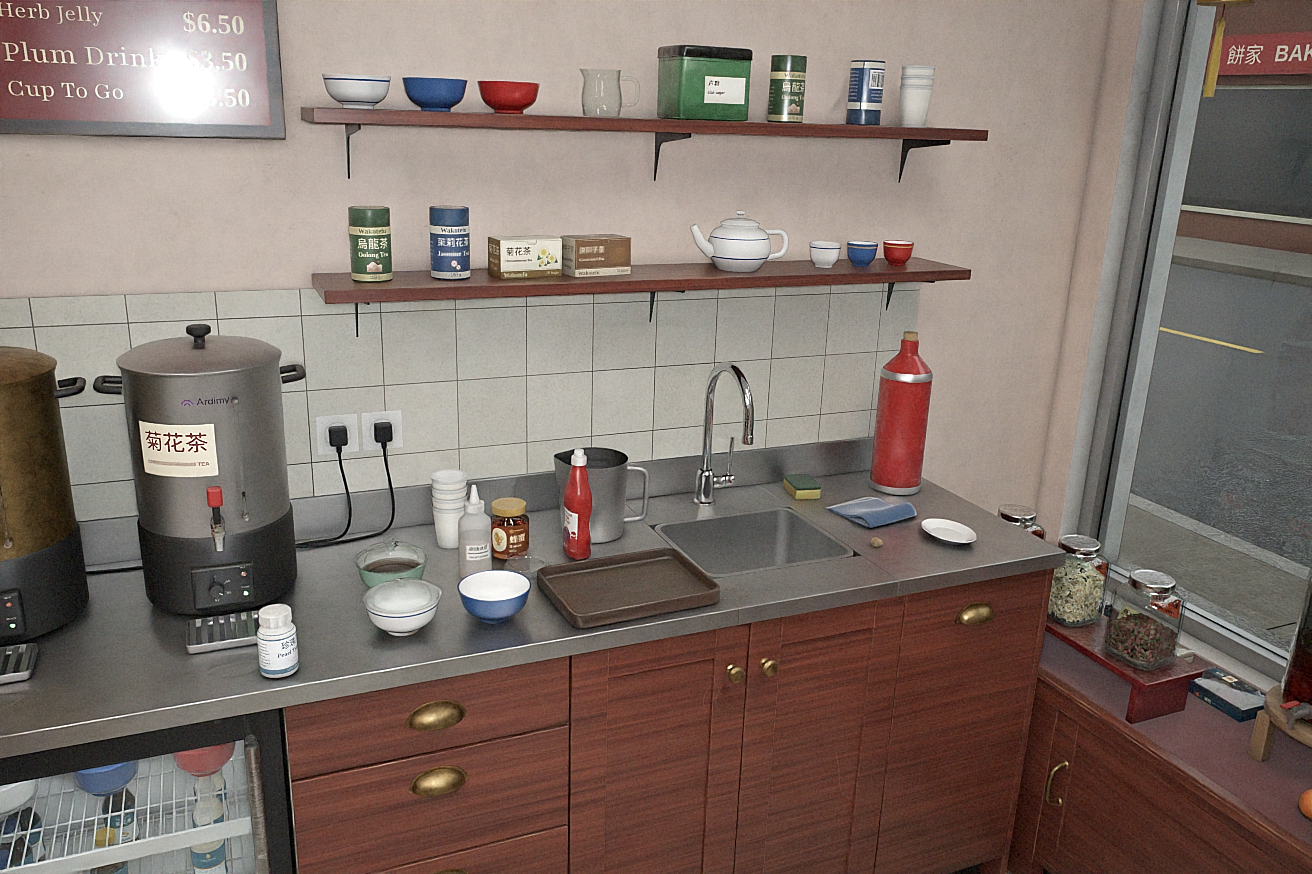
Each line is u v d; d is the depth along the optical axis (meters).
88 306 1.897
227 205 1.949
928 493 2.577
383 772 1.768
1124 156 2.659
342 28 1.941
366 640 1.779
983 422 2.858
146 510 1.789
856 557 2.186
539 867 1.958
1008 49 2.544
